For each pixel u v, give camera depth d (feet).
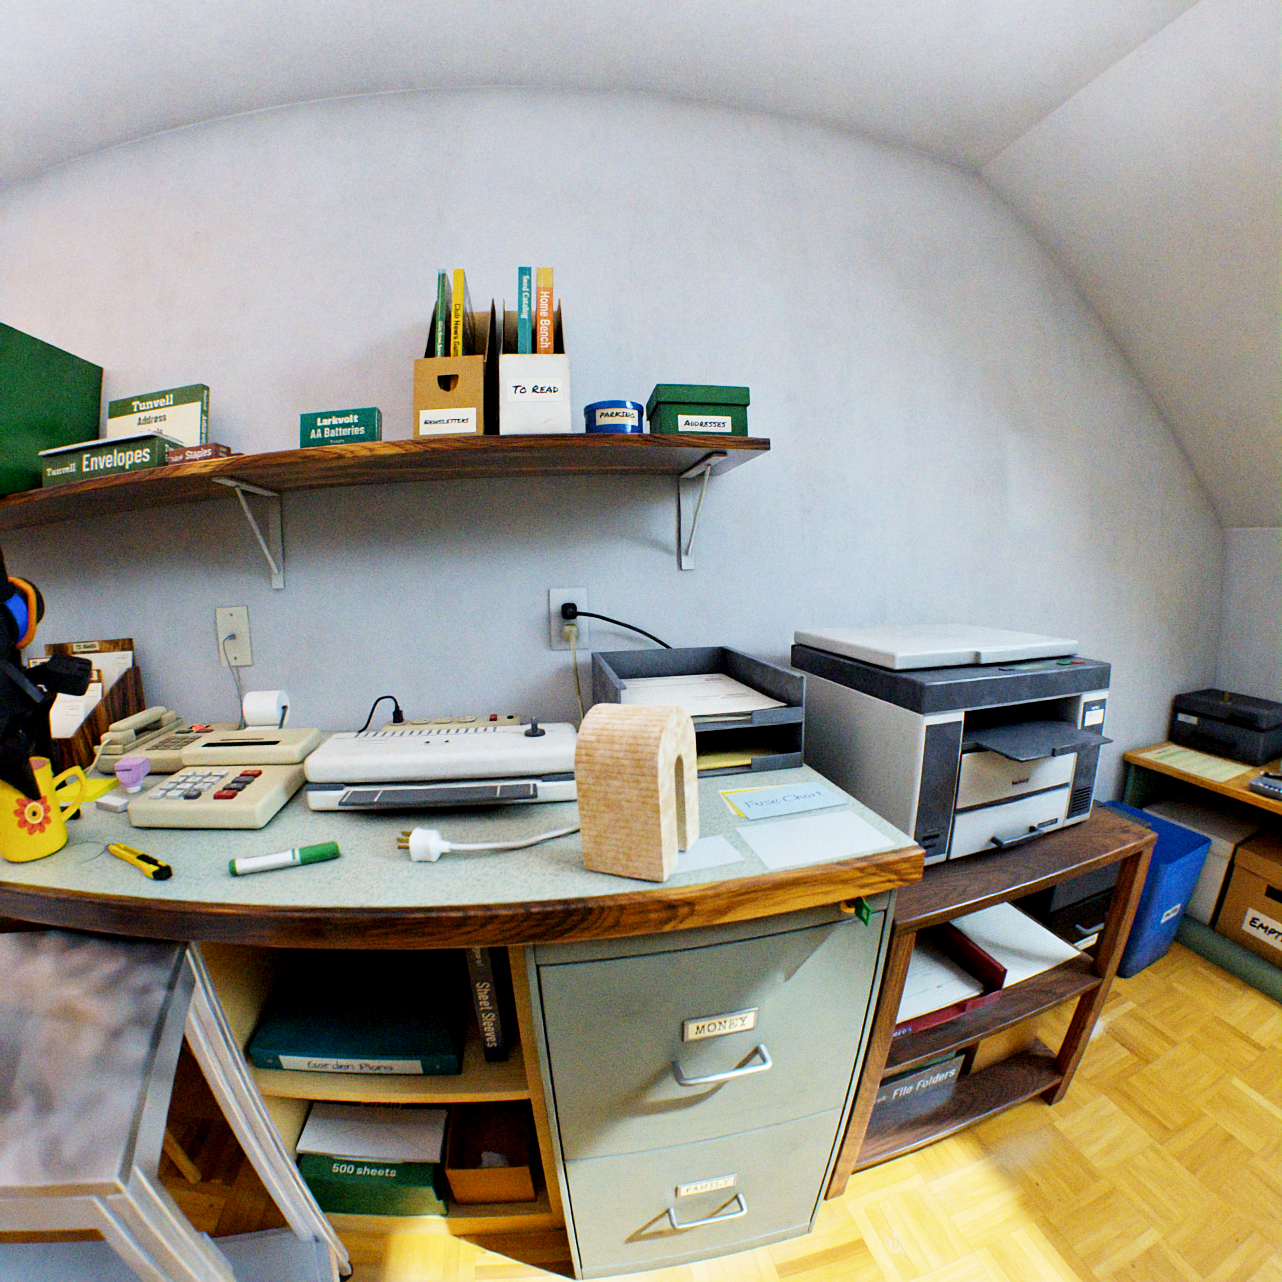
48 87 1.694
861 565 3.708
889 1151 2.256
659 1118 1.729
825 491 3.603
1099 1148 2.037
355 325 3.023
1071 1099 2.457
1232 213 2.135
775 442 3.511
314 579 3.194
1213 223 2.313
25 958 1.118
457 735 2.356
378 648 3.307
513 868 1.691
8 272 2.446
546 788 2.177
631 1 2.205
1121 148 2.412
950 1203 2.024
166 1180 1.992
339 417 2.443
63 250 2.527
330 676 3.281
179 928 1.314
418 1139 2.264
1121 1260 1.339
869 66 2.580
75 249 2.549
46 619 2.892
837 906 1.697
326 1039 2.043
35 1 1.100
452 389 2.483
